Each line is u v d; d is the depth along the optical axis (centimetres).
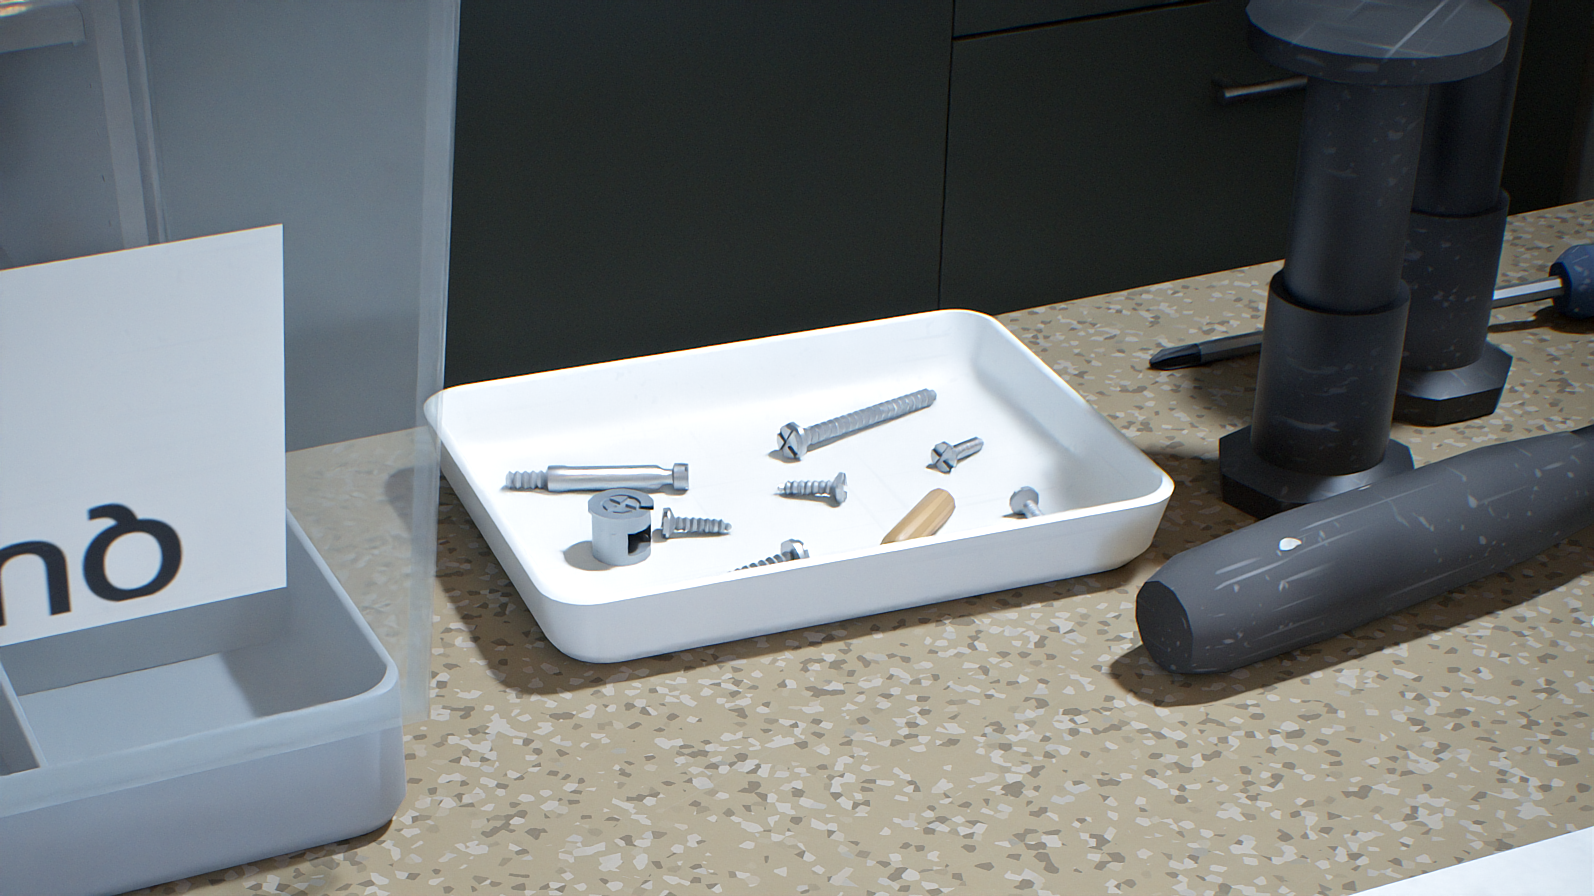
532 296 201.0
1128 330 78.9
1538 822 58.2
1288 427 68.4
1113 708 62.2
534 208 197.3
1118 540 66.1
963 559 64.8
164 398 47.1
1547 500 64.6
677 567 66.9
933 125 206.8
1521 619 65.2
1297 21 63.6
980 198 211.9
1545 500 64.6
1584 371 76.4
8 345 45.1
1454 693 62.5
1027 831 58.2
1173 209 219.6
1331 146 64.6
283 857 57.7
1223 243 223.3
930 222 211.2
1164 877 56.8
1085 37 208.1
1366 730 61.3
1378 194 64.9
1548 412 74.3
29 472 47.2
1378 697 62.4
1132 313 79.9
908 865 57.2
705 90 197.8
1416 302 72.7
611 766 60.4
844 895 56.4
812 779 59.9
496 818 58.8
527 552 64.0
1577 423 73.7
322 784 56.7
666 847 57.8
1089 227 217.3
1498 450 65.1
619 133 196.9
